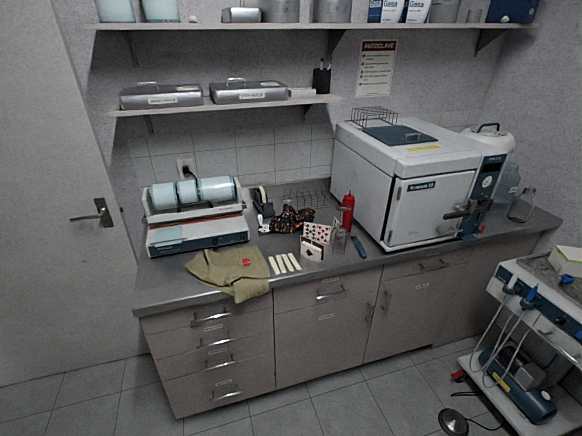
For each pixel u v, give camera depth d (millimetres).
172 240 1228
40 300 1501
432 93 1683
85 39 1150
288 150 1607
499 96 1719
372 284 1379
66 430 1524
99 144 1246
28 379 1731
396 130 1386
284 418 1567
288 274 1171
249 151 1549
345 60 1461
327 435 1501
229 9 1055
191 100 1165
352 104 1583
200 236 1261
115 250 1474
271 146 1569
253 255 1267
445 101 1733
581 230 1437
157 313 1110
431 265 1433
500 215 1535
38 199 1265
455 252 1435
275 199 1689
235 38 1287
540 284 1217
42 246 1369
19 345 1600
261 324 1301
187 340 1223
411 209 1176
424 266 1421
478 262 1570
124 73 1238
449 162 1111
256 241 1355
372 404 1624
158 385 1715
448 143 1251
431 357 1855
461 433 1484
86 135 1194
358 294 1386
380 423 1545
